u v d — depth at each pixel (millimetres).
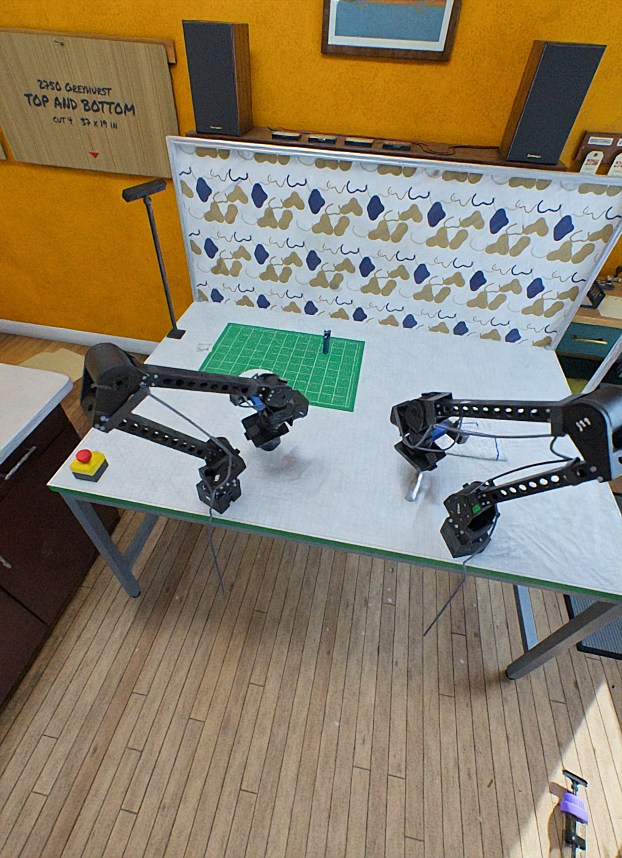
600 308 1774
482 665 1609
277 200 1541
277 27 1610
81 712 1446
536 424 1414
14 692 1479
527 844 1268
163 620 1673
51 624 1643
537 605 1786
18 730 1404
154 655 1582
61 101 1901
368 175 1429
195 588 1772
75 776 1328
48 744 1381
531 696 1543
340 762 1381
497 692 1547
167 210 2192
